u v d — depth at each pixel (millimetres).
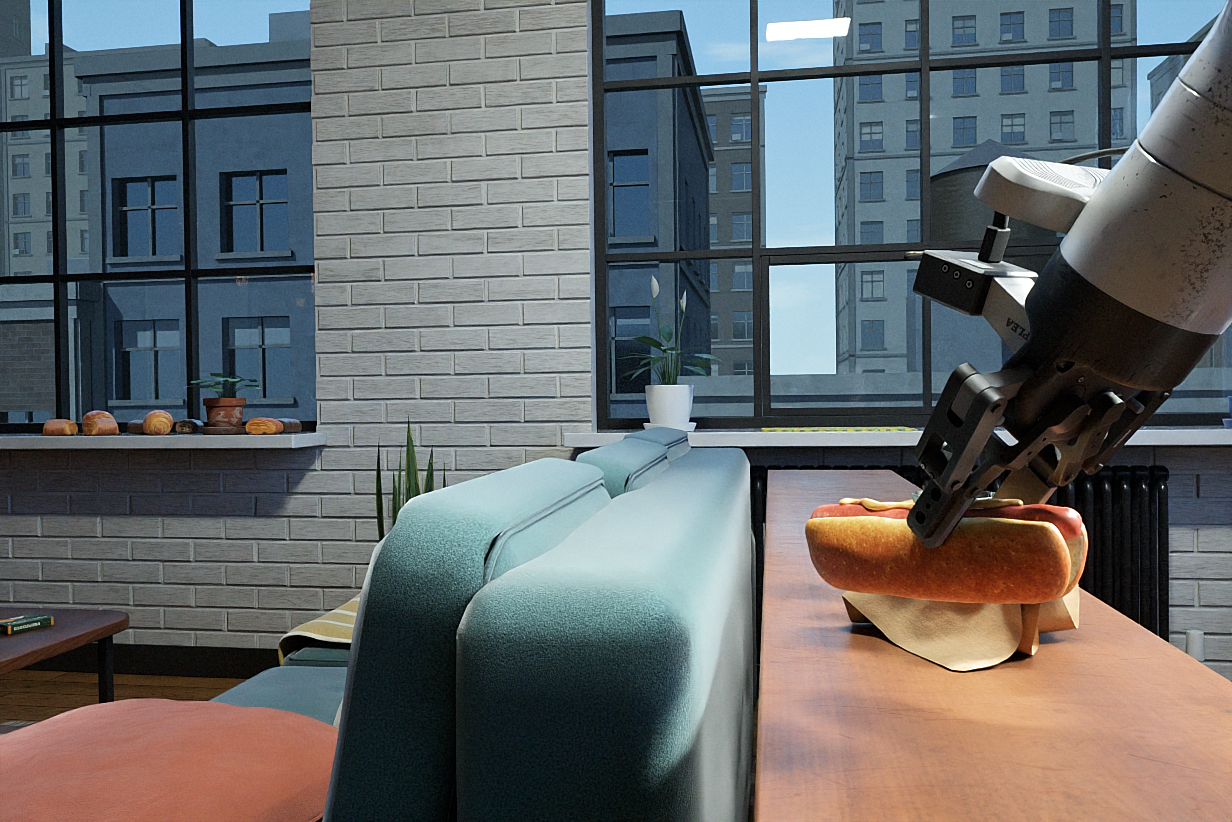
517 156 2876
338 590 2986
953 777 437
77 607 3134
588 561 650
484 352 2902
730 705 918
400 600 597
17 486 3167
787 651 656
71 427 2953
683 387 2637
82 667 3120
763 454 2760
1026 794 418
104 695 2046
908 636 663
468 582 594
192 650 3054
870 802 412
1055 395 417
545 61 2849
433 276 2916
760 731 501
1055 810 401
